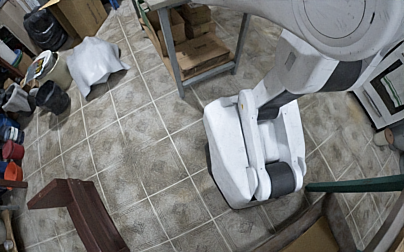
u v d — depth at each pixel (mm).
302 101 1205
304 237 670
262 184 578
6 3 834
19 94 1045
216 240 905
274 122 737
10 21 956
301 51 254
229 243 895
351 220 860
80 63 1172
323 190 795
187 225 944
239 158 703
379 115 925
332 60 206
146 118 1195
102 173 1065
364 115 1147
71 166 1085
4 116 1017
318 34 91
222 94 1240
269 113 655
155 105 1229
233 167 691
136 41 1494
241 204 751
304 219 727
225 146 723
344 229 674
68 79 1315
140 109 1222
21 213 929
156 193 1018
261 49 1399
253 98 637
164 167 1073
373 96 940
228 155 709
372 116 1022
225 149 718
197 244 900
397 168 941
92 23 1491
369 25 51
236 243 892
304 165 587
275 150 726
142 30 1548
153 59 1389
